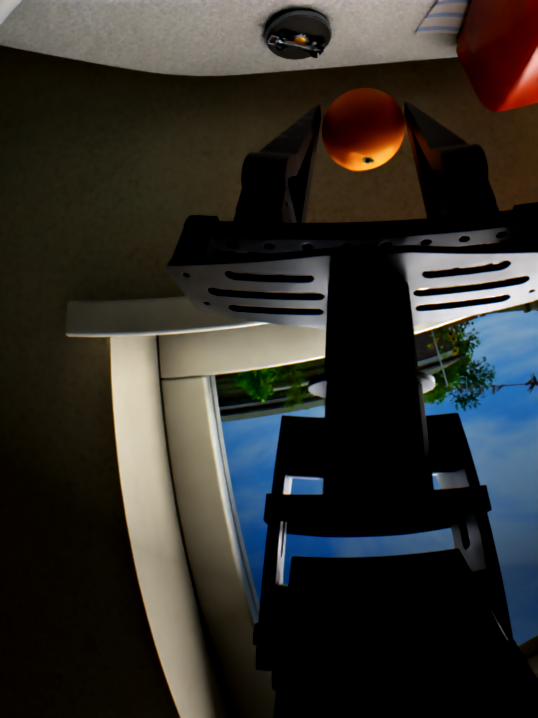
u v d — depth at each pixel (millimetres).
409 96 464
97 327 218
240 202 137
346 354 91
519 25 270
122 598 90
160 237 303
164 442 254
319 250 106
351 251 106
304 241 124
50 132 342
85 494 143
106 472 161
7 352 196
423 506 53
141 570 116
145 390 262
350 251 106
